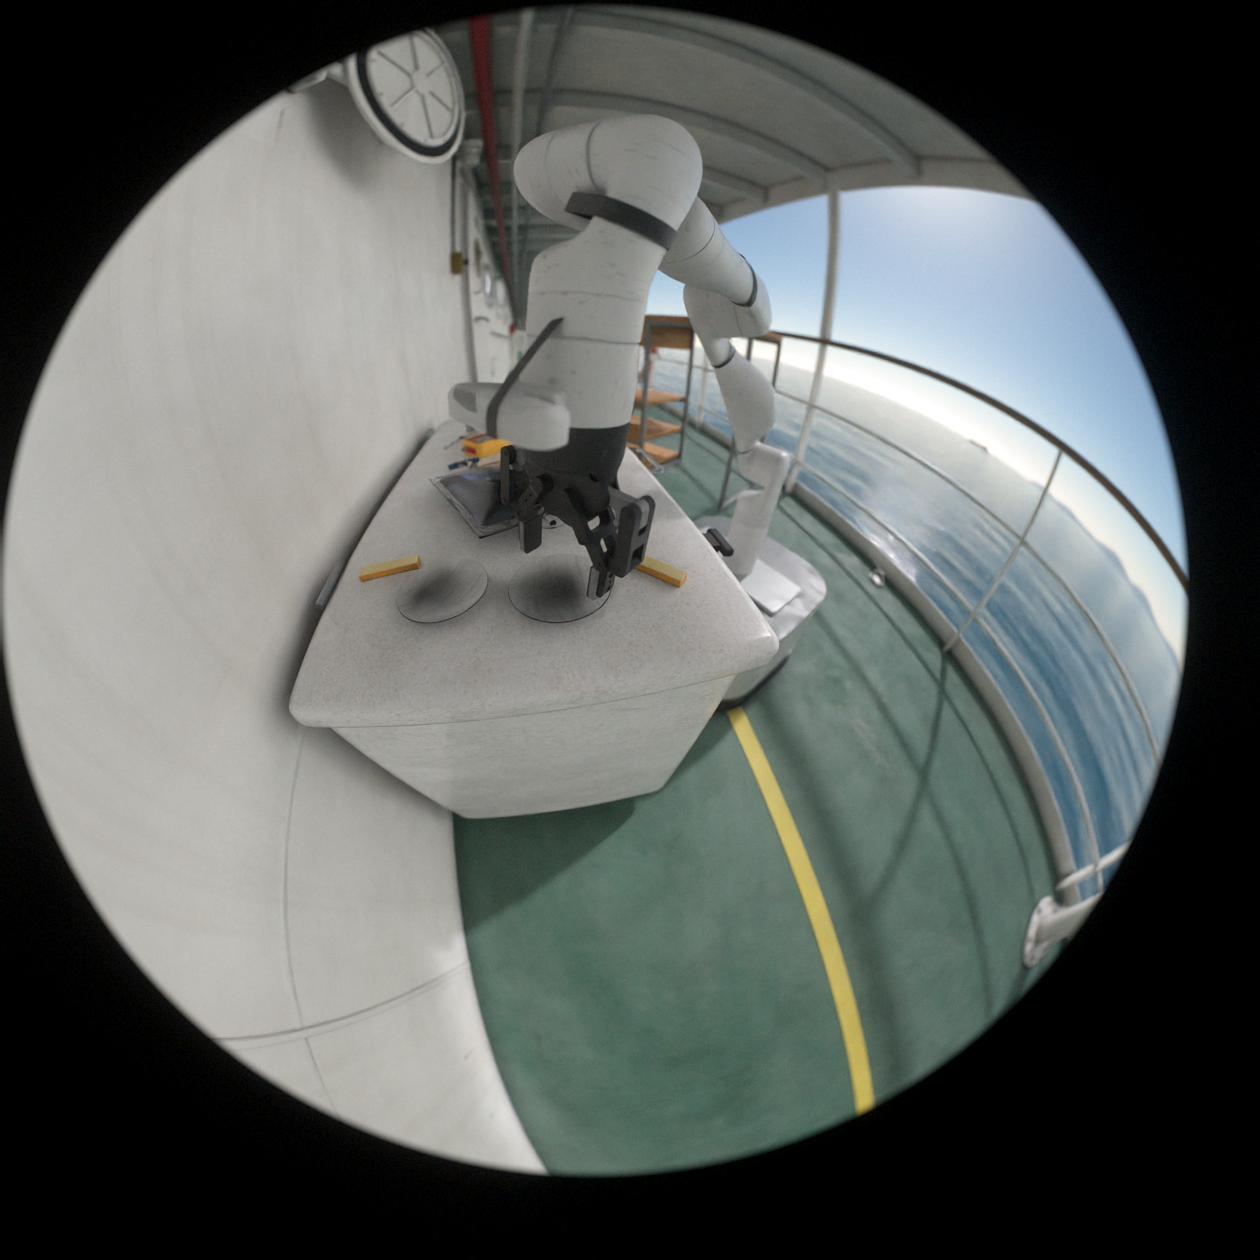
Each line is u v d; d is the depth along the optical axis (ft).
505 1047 0.667
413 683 0.826
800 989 0.871
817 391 4.844
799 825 1.964
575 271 0.383
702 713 1.229
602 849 1.980
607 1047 0.722
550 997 1.070
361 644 0.914
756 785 2.285
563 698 0.859
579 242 0.342
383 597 1.077
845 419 4.361
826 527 5.405
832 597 3.968
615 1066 0.568
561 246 0.361
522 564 1.213
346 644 0.910
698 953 1.310
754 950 1.250
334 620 0.985
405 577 1.160
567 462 0.643
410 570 1.187
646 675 0.886
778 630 2.276
